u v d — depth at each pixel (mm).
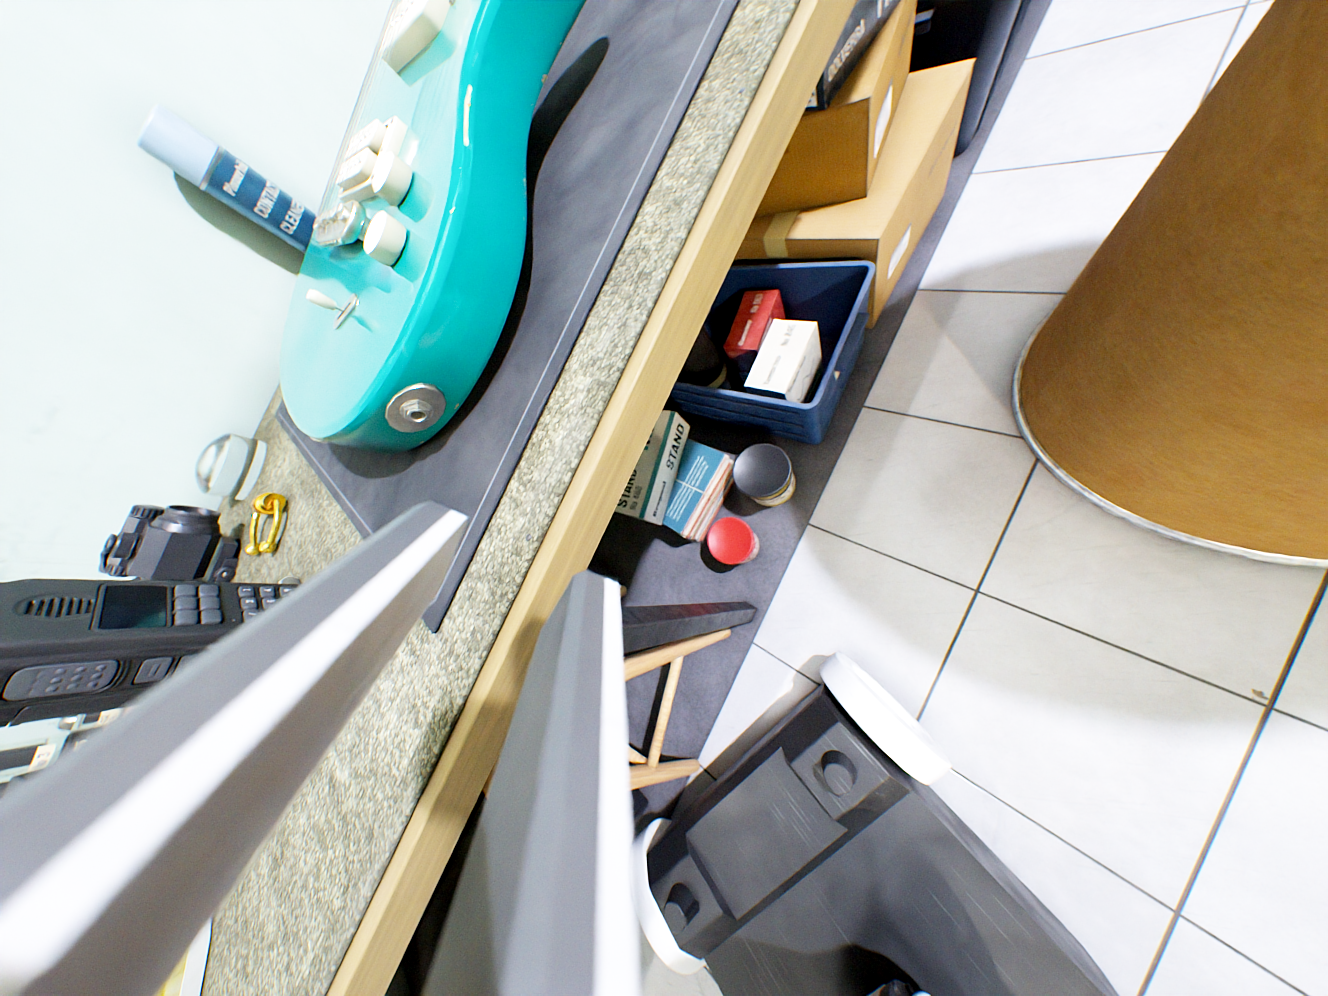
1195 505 484
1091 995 405
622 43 244
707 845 612
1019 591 633
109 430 424
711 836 612
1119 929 500
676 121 193
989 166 830
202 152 369
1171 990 470
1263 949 447
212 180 381
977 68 708
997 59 703
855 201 686
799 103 192
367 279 224
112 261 388
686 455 890
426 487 228
